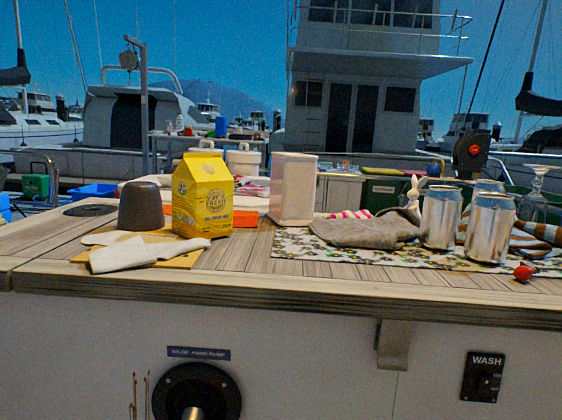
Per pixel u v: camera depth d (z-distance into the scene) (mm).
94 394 569
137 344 549
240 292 500
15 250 576
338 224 775
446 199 676
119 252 548
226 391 548
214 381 545
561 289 565
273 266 578
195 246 606
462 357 540
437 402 556
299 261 609
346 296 499
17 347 555
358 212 896
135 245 577
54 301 538
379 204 4349
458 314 500
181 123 4518
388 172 4245
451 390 552
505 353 537
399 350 518
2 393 573
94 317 542
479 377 539
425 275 584
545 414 555
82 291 508
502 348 535
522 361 538
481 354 532
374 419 566
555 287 571
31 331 549
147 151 4607
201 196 649
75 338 550
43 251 580
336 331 537
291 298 502
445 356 540
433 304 498
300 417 568
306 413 567
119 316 541
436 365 544
